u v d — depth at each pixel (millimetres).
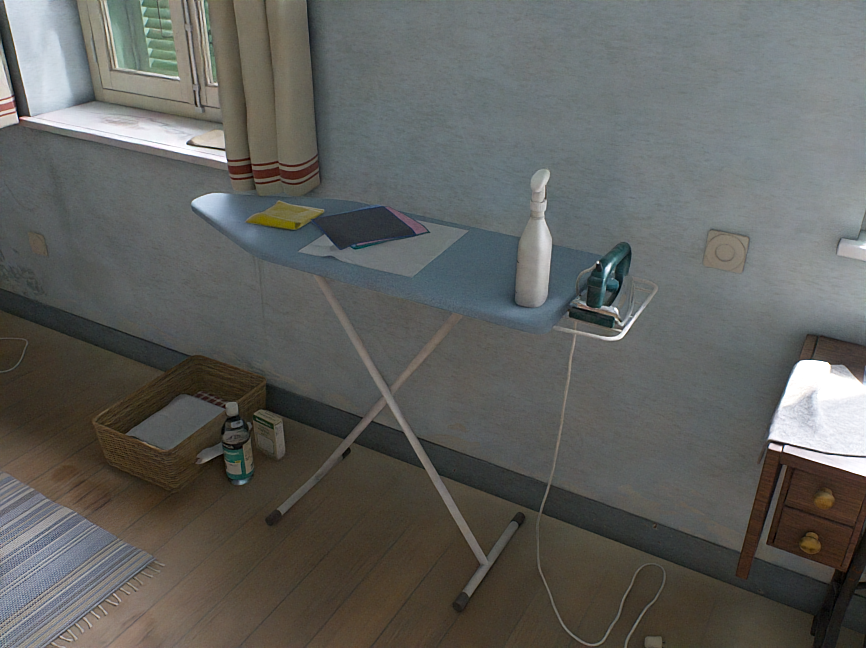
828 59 1505
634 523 2176
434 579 2111
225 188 2439
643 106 1712
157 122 2711
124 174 2646
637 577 2123
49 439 2623
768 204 1667
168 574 2120
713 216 1734
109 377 2948
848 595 1534
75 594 2052
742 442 1923
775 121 1595
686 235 1781
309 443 2613
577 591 2079
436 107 1962
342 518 2310
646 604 2044
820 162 1585
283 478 2461
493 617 2004
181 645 1924
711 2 1564
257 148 2073
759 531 1453
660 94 1684
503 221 2000
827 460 1344
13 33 2641
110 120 2729
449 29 1860
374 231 1909
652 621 1997
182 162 2486
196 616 2000
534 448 2254
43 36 2734
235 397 2751
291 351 2595
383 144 2085
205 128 2651
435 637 1950
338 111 2112
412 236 1907
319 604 2036
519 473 2321
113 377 2948
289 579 2108
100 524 2281
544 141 1858
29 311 3282
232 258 2552
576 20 1707
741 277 1759
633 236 1845
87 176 2746
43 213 2964
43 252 3052
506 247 1861
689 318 1859
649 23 1637
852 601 1943
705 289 1811
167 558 2169
